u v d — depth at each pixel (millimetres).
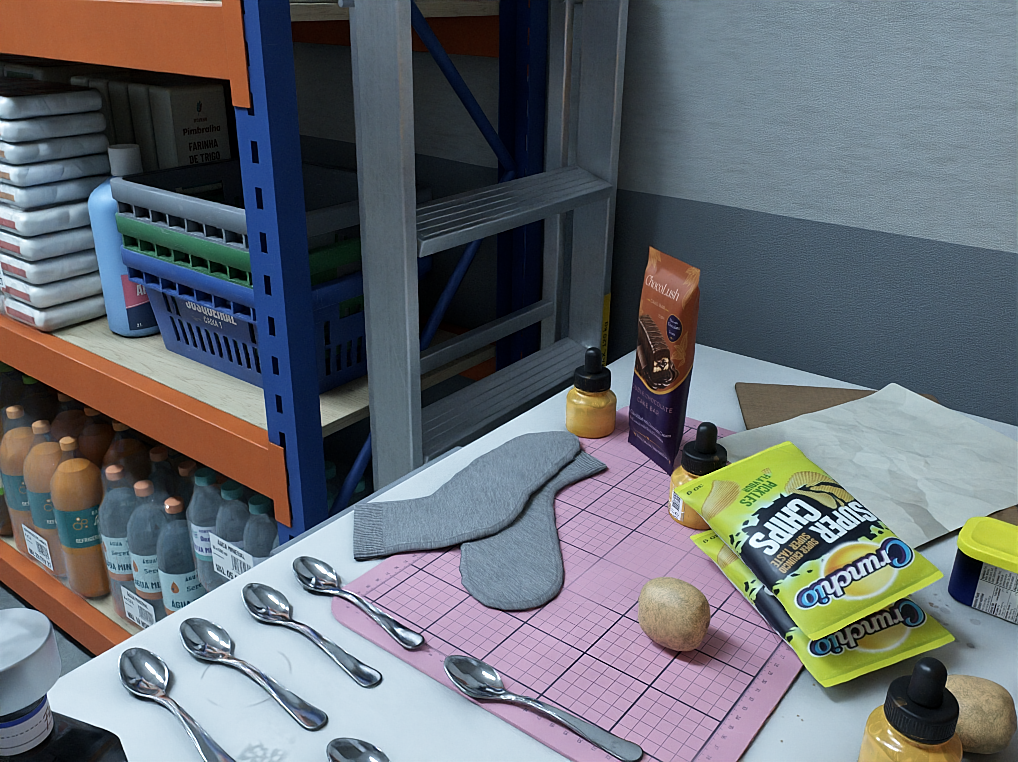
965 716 524
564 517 764
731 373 1059
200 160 1612
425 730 549
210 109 1603
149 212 1285
